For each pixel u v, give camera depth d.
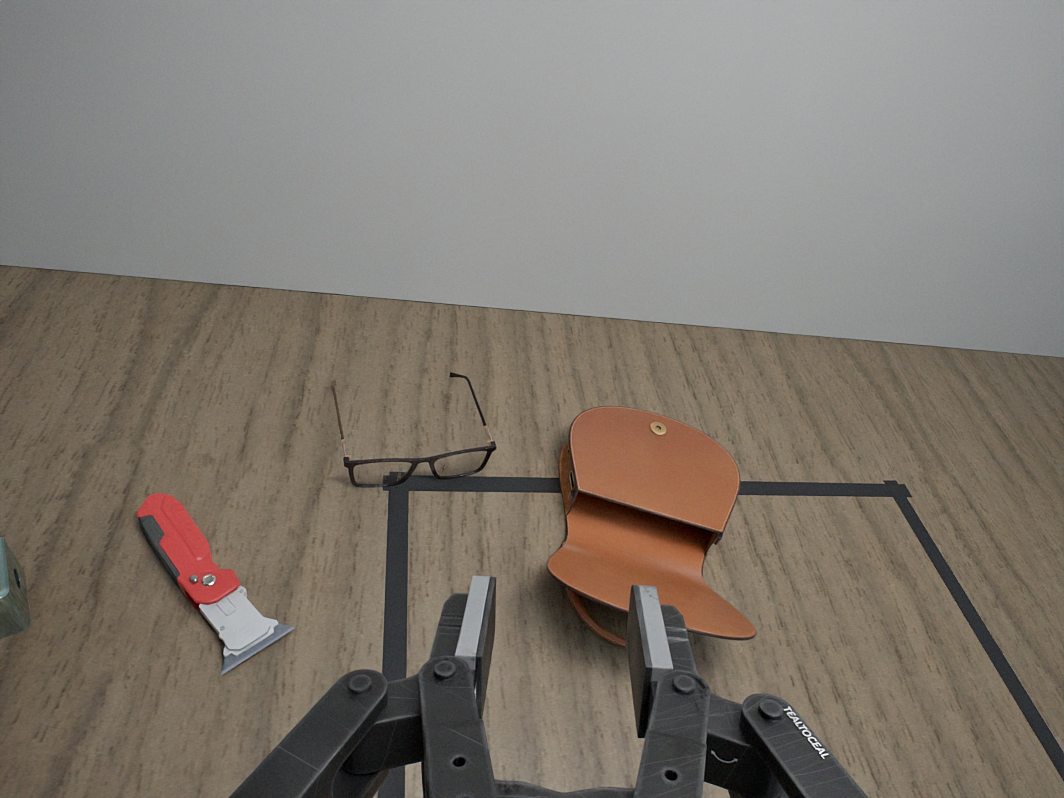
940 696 0.650
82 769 0.468
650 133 0.749
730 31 0.681
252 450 0.671
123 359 0.712
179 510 0.592
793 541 0.740
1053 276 0.989
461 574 0.629
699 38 0.682
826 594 0.702
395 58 0.659
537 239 0.830
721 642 0.639
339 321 0.820
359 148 0.719
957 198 0.866
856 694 0.632
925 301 0.993
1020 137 0.812
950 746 0.617
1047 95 0.777
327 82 0.667
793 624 0.669
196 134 0.688
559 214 0.809
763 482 0.790
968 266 0.953
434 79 0.678
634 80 0.704
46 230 0.741
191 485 0.631
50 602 0.536
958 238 0.914
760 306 0.958
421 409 0.754
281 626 0.554
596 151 0.756
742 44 0.692
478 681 0.171
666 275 0.896
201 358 0.736
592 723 0.563
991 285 0.986
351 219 0.779
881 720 0.620
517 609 0.617
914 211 0.872
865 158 0.806
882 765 0.592
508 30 0.654
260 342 0.770
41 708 0.487
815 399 0.914
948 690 0.656
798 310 0.973
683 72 0.705
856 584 0.719
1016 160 0.835
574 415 0.798
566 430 0.779
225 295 0.808
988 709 0.651
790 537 0.743
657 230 0.843
